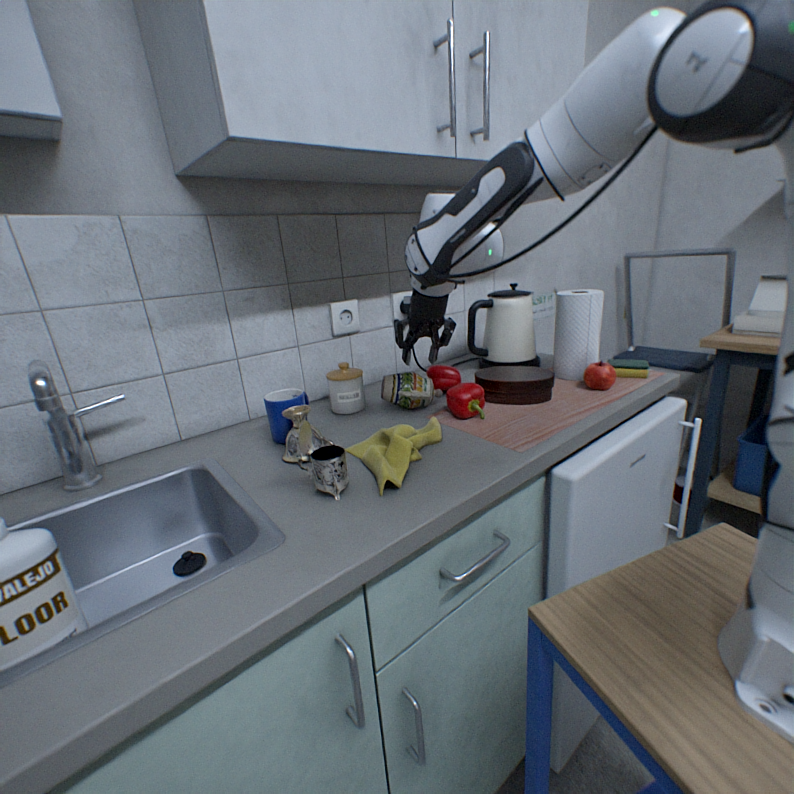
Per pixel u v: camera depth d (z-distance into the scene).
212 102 0.604
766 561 0.469
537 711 0.655
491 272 0.749
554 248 1.659
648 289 2.267
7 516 0.691
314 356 1.086
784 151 0.387
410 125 0.773
